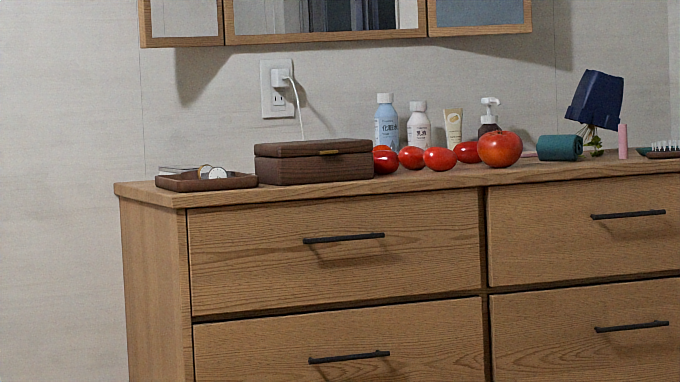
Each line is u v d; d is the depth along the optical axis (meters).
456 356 3.198
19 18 3.320
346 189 3.092
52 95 3.350
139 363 3.335
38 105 3.341
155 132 3.425
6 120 3.322
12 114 3.325
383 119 3.497
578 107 3.508
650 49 3.806
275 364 3.074
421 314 3.168
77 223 3.381
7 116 3.322
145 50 3.409
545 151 3.407
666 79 3.824
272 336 3.069
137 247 3.285
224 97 3.471
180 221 3.000
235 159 3.486
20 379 3.359
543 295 3.254
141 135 3.416
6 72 3.317
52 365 3.379
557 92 3.732
